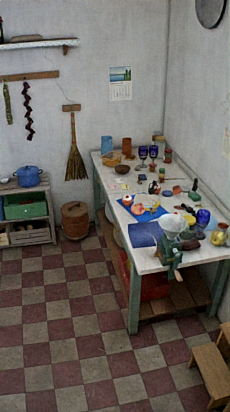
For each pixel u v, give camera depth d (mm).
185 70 2540
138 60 2823
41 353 2207
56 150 3105
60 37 2571
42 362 2143
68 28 2546
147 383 2013
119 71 2839
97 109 2985
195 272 2661
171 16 2615
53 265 3018
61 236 3399
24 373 2058
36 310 2553
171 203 2357
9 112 2737
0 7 2323
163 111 3141
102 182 2634
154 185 2414
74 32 2574
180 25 2480
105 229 3181
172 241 1744
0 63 2566
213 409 1822
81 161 3138
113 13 2556
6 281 2824
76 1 2439
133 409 1851
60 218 3520
